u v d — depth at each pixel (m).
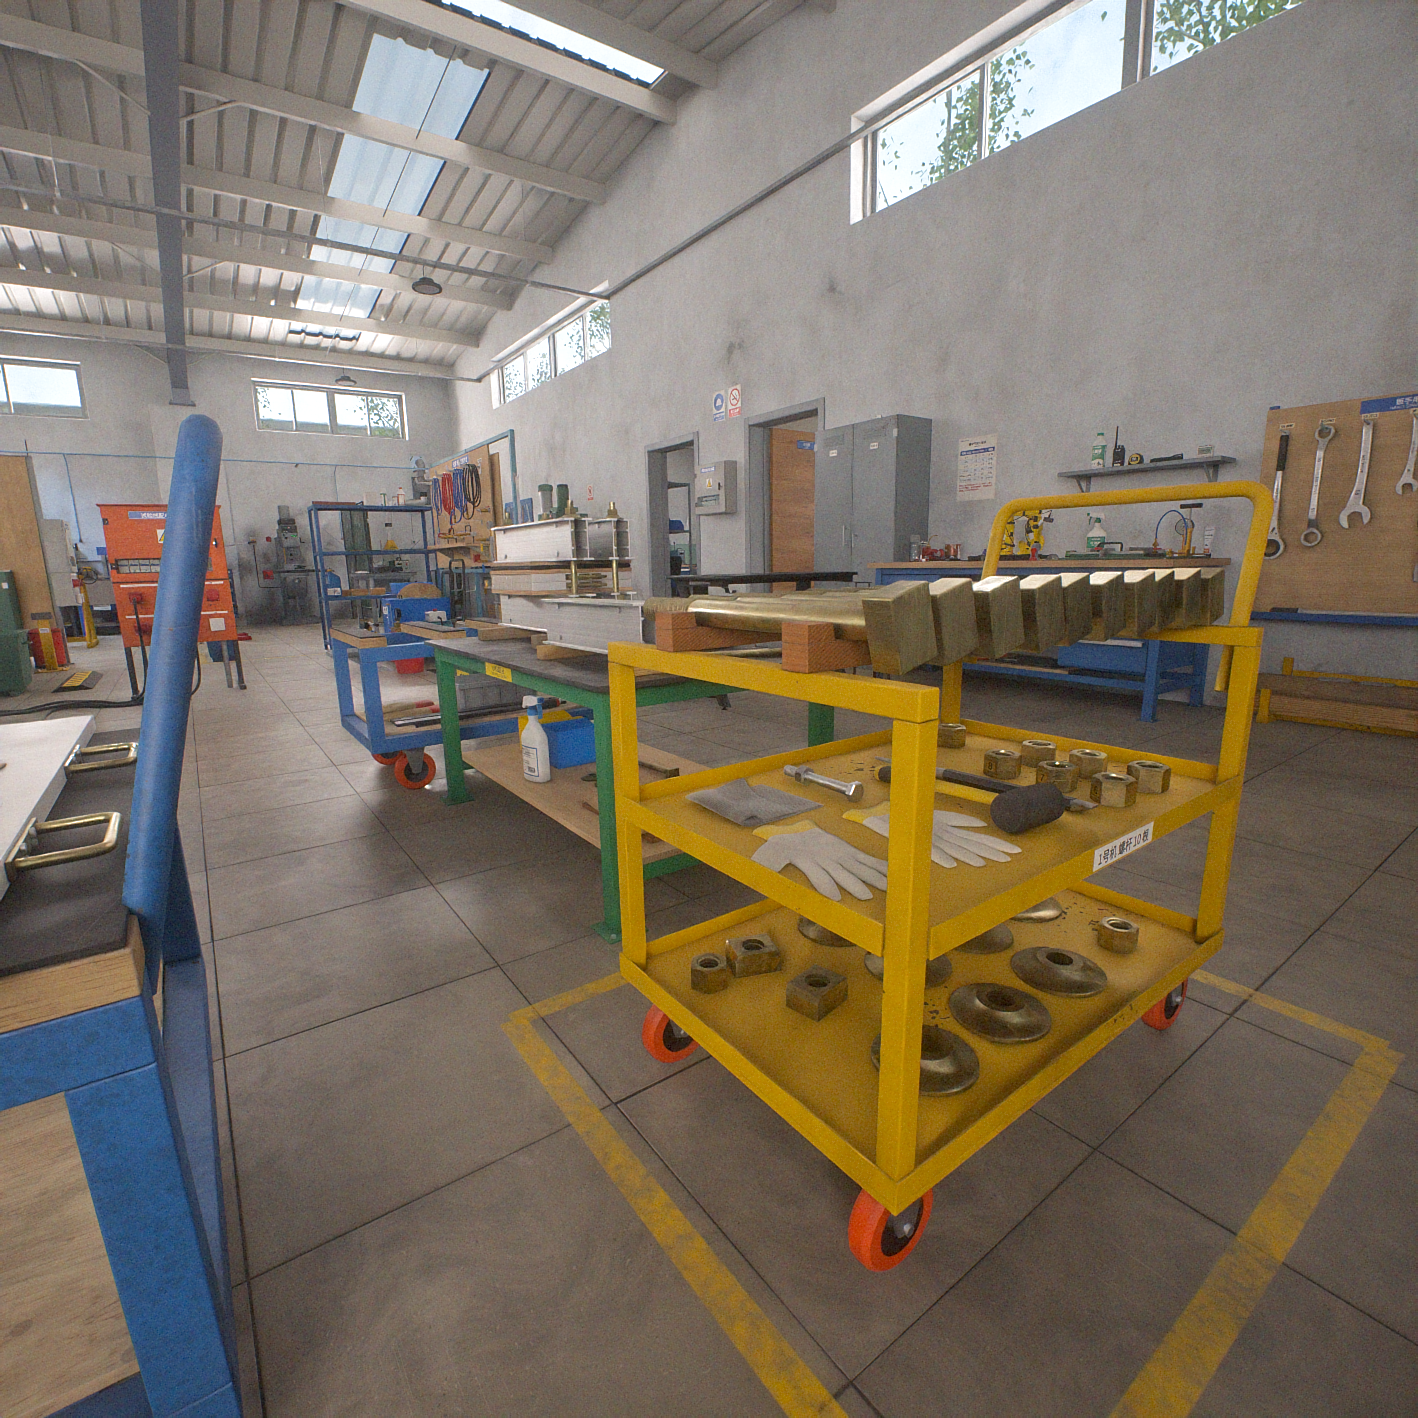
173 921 1.110
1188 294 3.752
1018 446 4.640
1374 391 3.214
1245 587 1.153
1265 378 3.539
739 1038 1.013
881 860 0.888
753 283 6.400
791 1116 0.864
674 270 7.298
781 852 0.923
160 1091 0.470
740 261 6.495
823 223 5.665
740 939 1.207
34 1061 0.428
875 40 5.039
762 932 1.304
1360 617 3.254
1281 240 3.402
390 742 2.597
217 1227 0.656
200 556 0.486
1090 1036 0.955
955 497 5.067
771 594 1.091
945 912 0.778
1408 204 3.025
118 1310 0.566
